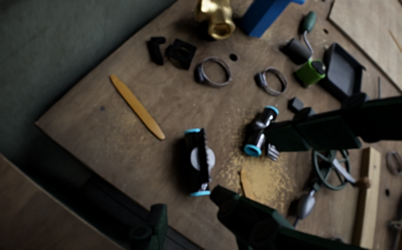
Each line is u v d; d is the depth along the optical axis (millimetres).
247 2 512
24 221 207
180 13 429
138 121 333
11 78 223
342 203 418
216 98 394
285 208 371
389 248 430
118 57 355
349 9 681
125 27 378
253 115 410
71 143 292
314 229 378
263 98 431
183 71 388
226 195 143
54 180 573
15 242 198
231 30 377
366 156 471
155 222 161
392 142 547
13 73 221
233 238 325
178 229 304
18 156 336
